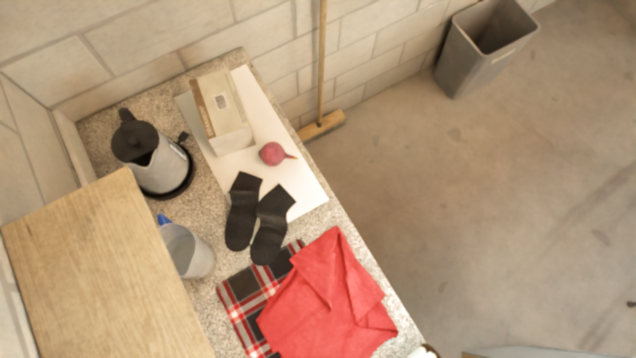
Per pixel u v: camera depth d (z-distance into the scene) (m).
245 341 1.045
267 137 1.243
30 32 0.946
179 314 0.617
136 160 1.179
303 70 1.704
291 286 1.076
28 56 0.995
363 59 1.898
